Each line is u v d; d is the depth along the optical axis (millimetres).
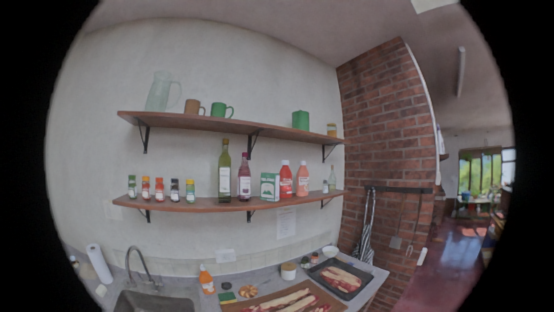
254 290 557
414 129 661
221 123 562
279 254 835
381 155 895
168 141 581
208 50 682
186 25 583
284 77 951
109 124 378
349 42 886
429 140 563
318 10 625
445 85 839
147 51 468
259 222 797
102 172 345
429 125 558
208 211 489
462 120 1361
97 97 299
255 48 847
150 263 420
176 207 427
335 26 747
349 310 365
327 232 1068
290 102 960
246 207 567
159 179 446
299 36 913
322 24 752
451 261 594
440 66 635
